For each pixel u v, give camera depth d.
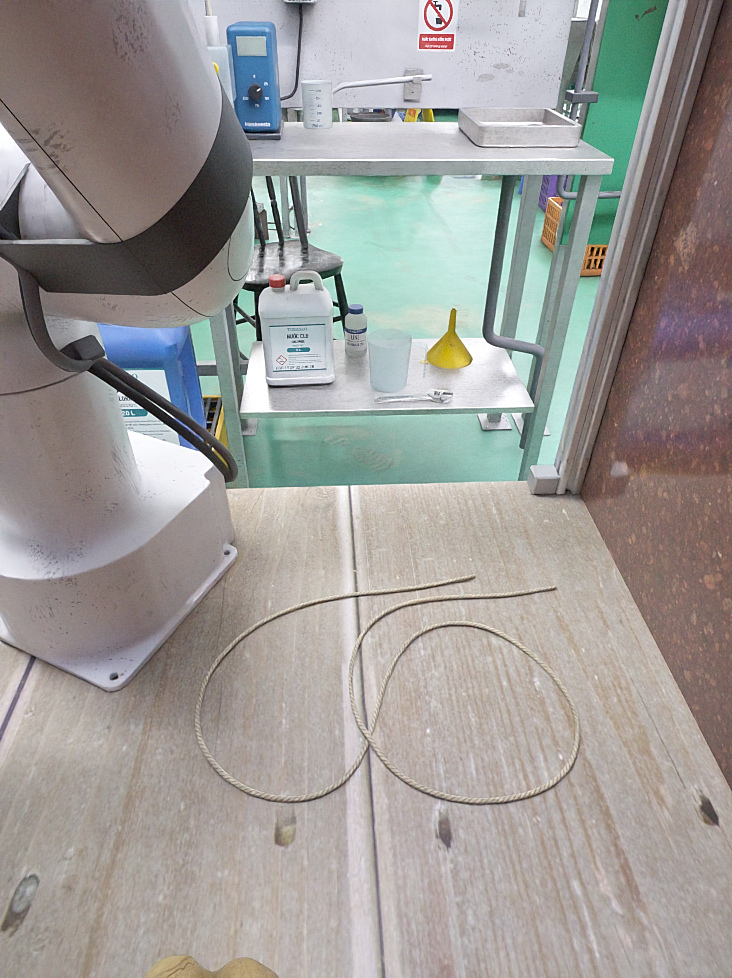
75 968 0.261
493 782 0.324
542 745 0.340
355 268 3.300
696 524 0.346
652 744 0.341
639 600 0.414
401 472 1.915
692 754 0.337
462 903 0.281
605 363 0.439
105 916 0.276
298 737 0.342
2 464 0.310
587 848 0.299
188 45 0.180
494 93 1.514
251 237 0.250
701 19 0.317
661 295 0.376
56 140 0.161
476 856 0.296
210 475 0.410
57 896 0.282
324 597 0.421
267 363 1.628
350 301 2.953
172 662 0.379
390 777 0.325
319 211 4.131
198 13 1.387
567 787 0.322
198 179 0.199
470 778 0.325
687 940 0.271
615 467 0.444
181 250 0.208
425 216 4.064
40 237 0.223
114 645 0.374
